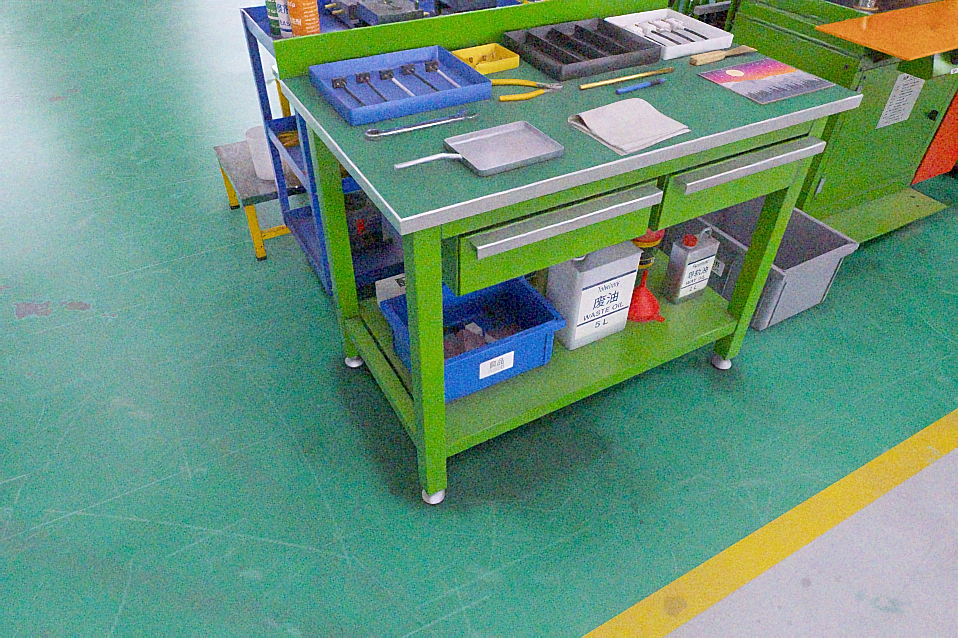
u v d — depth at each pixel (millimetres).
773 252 1634
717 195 1376
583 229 1228
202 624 1317
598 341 1690
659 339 1701
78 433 1678
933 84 2181
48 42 3904
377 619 1331
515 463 1632
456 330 1666
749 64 1480
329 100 1266
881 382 1872
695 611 1355
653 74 1418
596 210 1171
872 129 2156
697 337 1710
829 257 1930
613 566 1428
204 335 1969
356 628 1316
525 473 1610
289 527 1486
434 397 1300
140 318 2023
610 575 1412
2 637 1290
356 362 1869
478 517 1514
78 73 3540
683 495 1570
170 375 1840
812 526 1512
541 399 1533
